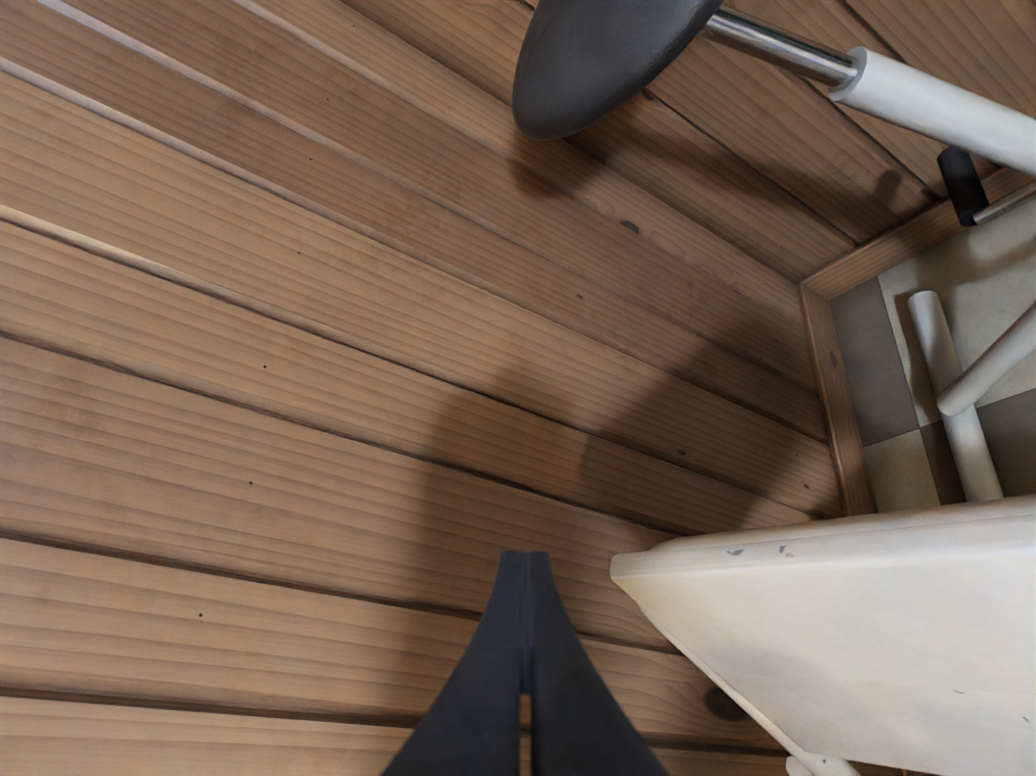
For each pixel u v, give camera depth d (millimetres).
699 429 913
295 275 639
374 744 520
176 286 567
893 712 344
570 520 720
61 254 524
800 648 340
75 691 435
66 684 431
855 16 832
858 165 1020
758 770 738
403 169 776
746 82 907
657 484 821
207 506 516
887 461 1103
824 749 417
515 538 670
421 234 754
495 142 894
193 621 481
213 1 709
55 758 411
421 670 564
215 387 557
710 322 1033
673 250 1055
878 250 1162
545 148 955
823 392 1138
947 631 275
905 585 266
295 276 638
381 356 669
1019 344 843
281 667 503
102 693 442
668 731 688
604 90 453
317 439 589
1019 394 976
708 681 746
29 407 473
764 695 399
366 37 825
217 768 456
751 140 988
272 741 481
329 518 568
